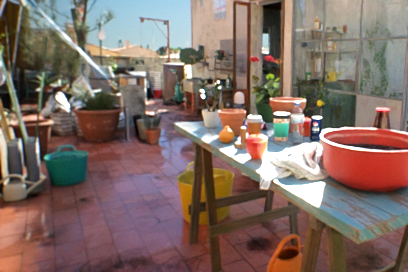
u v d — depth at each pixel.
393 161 1.049
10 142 2.896
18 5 6.932
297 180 1.202
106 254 2.067
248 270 1.970
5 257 1.996
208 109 2.034
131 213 2.606
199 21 8.060
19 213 2.533
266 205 2.489
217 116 2.014
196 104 7.058
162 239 2.260
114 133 4.749
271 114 2.235
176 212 2.655
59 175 3.029
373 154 1.040
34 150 2.889
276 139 1.769
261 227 2.476
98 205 2.718
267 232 2.407
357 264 2.072
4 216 2.478
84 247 2.131
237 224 1.998
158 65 10.013
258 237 2.332
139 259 2.031
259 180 1.267
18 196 2.741
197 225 2.192
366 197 1.077
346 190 1.128
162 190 3.069
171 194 2.990
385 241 2.353
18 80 7.487
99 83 7.085
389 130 1.360
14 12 7.117
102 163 3.738
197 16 8.139
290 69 5.173
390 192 1.127
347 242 2.320
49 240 2.191
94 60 9.082
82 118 4.459
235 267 1.993
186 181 2.658
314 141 1.774
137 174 3.445
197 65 8.352
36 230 2.305
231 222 1.972
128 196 2.911
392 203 1.039
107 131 4.615
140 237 2.273
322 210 0.977
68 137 4.783
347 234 0.898
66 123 4.870
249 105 6.283
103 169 3.550
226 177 2.737
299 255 1.790
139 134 5.053
